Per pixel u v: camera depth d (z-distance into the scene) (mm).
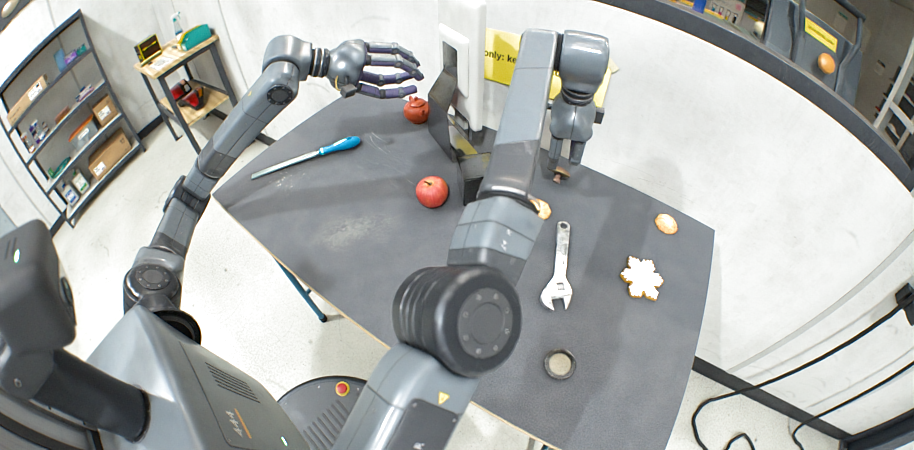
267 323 1307
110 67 1627
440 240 663
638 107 666
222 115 2330
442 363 280
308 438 820
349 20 916
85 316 1157
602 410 465
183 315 356
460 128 811
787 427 949
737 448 949
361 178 769
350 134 880
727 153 599
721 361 1062
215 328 1264
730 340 961
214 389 294
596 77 448
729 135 569
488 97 886
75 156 1473
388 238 664
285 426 416
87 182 1740
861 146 345
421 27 816
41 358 77
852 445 708
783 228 602
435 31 805
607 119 735
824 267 562
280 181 768
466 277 289
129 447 167
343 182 761
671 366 502
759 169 566
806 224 548
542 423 457
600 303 582
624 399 473
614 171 828
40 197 1276
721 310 906
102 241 1538
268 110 490
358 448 242
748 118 515
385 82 663
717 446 974
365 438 245
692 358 508
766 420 997
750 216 652
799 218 555
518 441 1066
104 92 1690
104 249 1495
